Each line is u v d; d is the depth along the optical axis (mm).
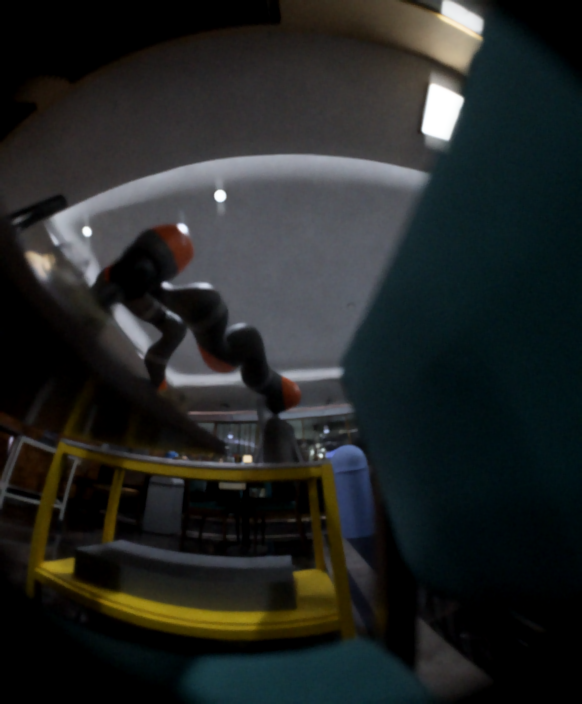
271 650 246
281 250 1910
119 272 202
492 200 55
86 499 1565
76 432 279
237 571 436
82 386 122
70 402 149
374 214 1677
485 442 67
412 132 945
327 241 1880
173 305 430
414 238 109
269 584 370
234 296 2282
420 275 107
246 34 418
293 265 2061
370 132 972
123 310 2141
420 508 101
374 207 1622
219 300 500
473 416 74
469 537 63
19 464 813
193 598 294
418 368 111
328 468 590
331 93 768
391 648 57
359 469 1914
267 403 899
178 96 637
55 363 93
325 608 319
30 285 57
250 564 503
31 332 66
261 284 2203
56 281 107
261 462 683
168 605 253
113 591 217
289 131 956
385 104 809
